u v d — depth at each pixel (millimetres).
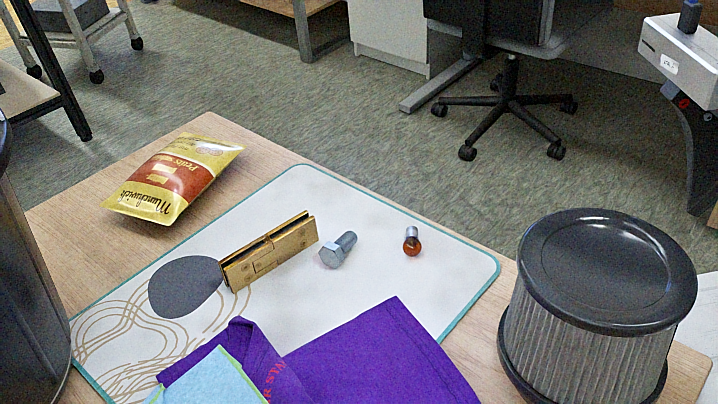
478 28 1673
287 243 667
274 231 664
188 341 604
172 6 3357
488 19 1655
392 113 2289
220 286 659
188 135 868
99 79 2663
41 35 2020
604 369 437
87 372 585
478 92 2359
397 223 717
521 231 1726
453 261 660
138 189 751
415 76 2504
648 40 383
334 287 644
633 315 403
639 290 423
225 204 777
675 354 552
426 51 2367
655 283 427
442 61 2492
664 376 484
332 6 3178
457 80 2448
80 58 2905
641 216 1735
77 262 713
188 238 726
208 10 3270
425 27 2301
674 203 1767
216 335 602
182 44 2945
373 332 588
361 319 601
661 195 1799
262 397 520
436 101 2332
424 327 593
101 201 803
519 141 2076
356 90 2451
